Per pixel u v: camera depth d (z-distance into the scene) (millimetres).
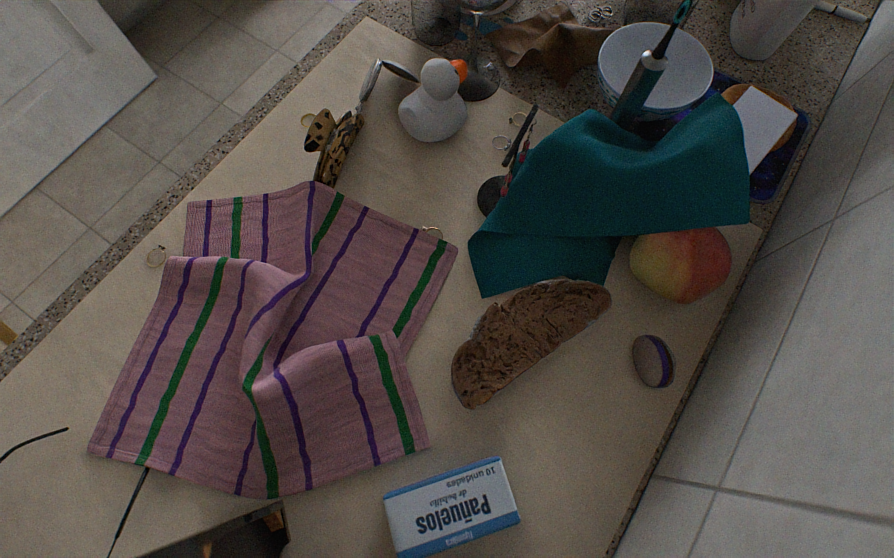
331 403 414
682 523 324
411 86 550
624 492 399
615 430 417
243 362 392
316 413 408
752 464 293
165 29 1762
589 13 585
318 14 1791
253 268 440
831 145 475
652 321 452
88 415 420
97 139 1588
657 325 451
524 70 561
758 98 407
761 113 402
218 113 1628
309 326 445
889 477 203
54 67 1389
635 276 446
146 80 1646
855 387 252
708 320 453
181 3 1808
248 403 419
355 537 387
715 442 346
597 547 385
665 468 393
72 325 449
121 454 405
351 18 589
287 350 437
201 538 260
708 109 426
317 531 388
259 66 1701
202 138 1591
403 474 404
